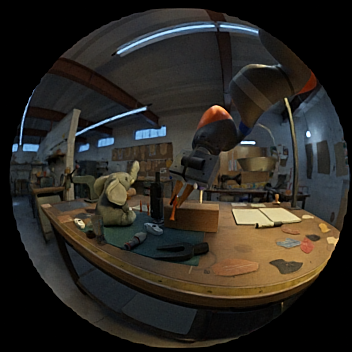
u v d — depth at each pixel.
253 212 0.610
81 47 0.640
